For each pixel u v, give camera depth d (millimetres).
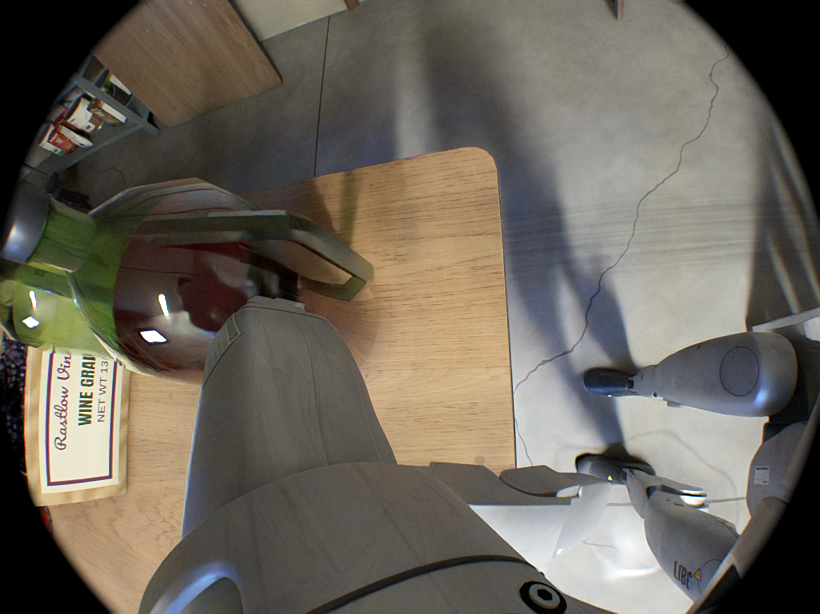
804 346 309
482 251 391
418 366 388
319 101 1492
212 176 1605
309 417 67
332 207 460
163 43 1336
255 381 70
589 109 1138
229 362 76
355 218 446
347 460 62
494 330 372
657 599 836
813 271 849
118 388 495
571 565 922
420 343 392
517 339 1078
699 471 871
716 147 995
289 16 1587
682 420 908
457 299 389
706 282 948
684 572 370
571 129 1145
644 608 841
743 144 969
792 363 305
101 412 465
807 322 692
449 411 370
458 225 404
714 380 385
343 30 1544
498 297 377
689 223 988
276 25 1630
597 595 886
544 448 1002
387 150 1339
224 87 1573
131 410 506
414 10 1444
